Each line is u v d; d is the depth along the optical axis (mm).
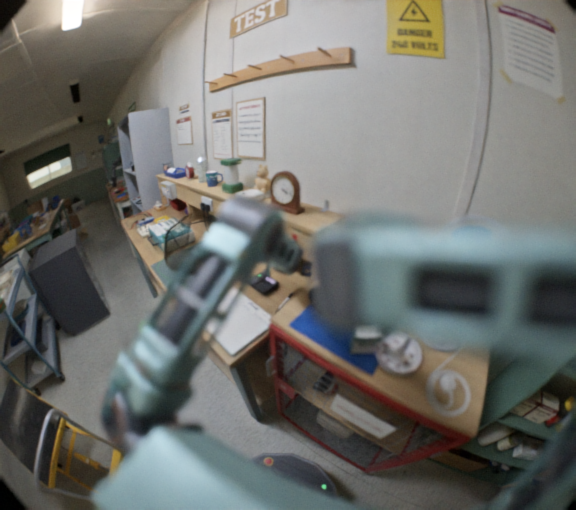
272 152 998
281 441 1046
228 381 1385
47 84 779
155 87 1562
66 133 3544
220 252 287
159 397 193
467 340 84
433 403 398
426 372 480
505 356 68
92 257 2573
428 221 671
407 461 505
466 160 503
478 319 90
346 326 153
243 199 326
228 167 1024
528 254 60
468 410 359
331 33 547
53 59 493
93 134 4363
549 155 295
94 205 4859
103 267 2387
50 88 903
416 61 447
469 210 558
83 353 1278
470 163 494
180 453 137
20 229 1467
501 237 73
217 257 295
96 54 893
